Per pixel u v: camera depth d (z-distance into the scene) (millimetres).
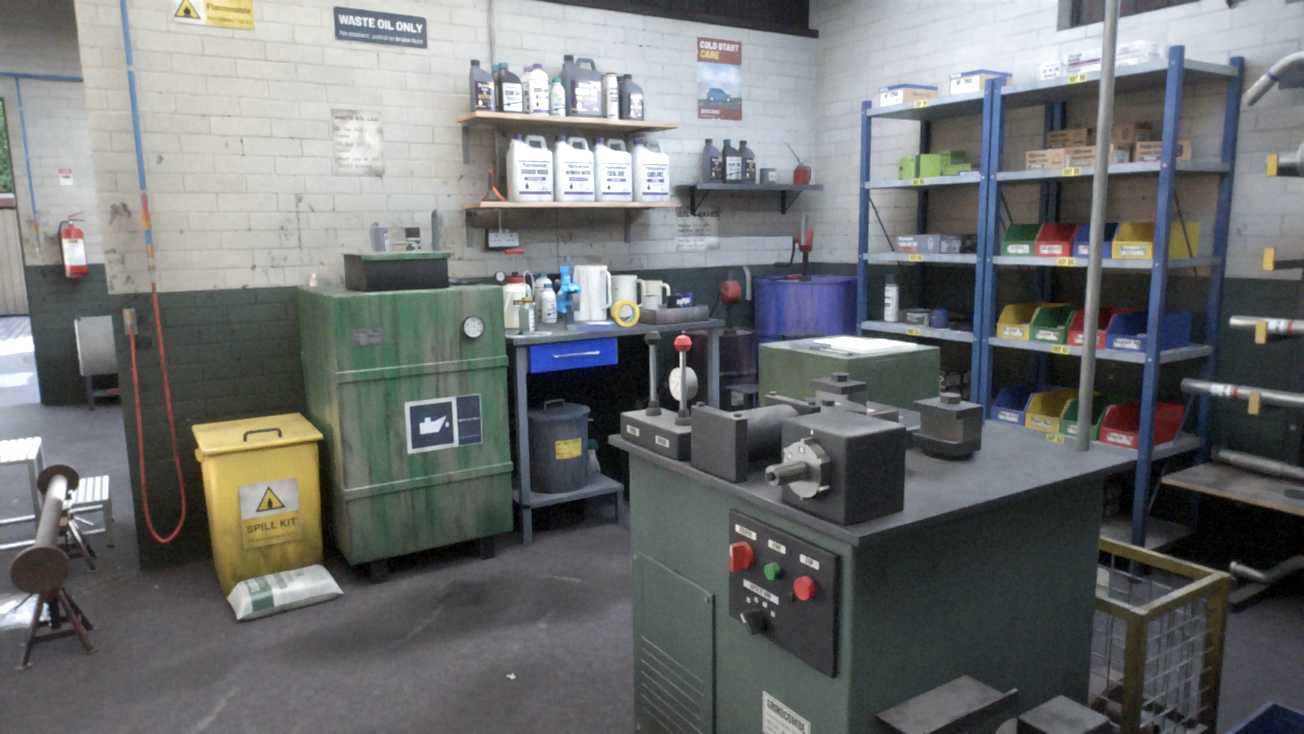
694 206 4620
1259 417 3189
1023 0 3827
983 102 3676
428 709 2424
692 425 1716
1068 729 1549
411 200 3822
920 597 1495
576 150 3966
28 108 6551
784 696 1581
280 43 3463
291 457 3212
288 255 3581
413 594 3191
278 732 2323
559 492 3771
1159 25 3353
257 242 3512
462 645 2794
